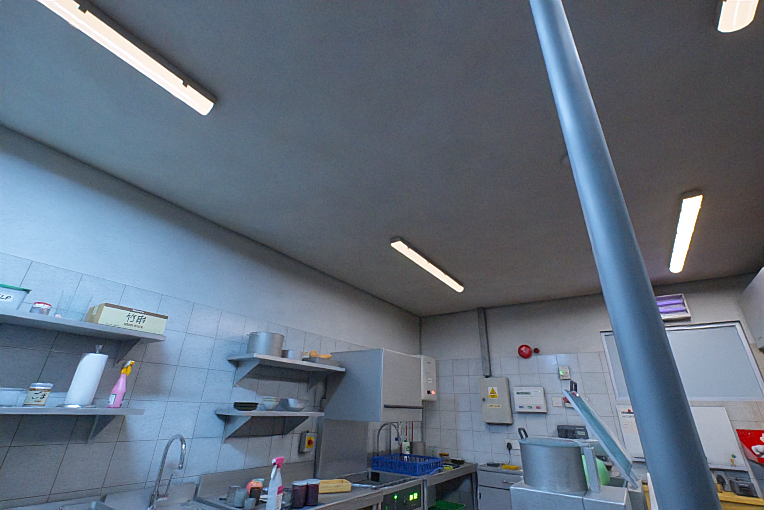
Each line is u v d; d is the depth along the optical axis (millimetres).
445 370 4279
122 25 1187
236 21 1162
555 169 1811
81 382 1559
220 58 1289
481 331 4119
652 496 1413
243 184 2023
